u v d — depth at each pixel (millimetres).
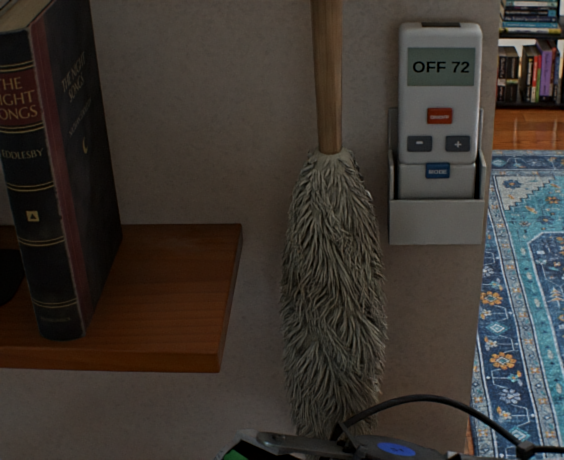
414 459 584
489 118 615
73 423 790
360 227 596
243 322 718
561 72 3858
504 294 2538
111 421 785
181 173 651
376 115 619
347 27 587
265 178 650
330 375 650
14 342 557
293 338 644
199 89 616
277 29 591
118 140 640
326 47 543
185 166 648
